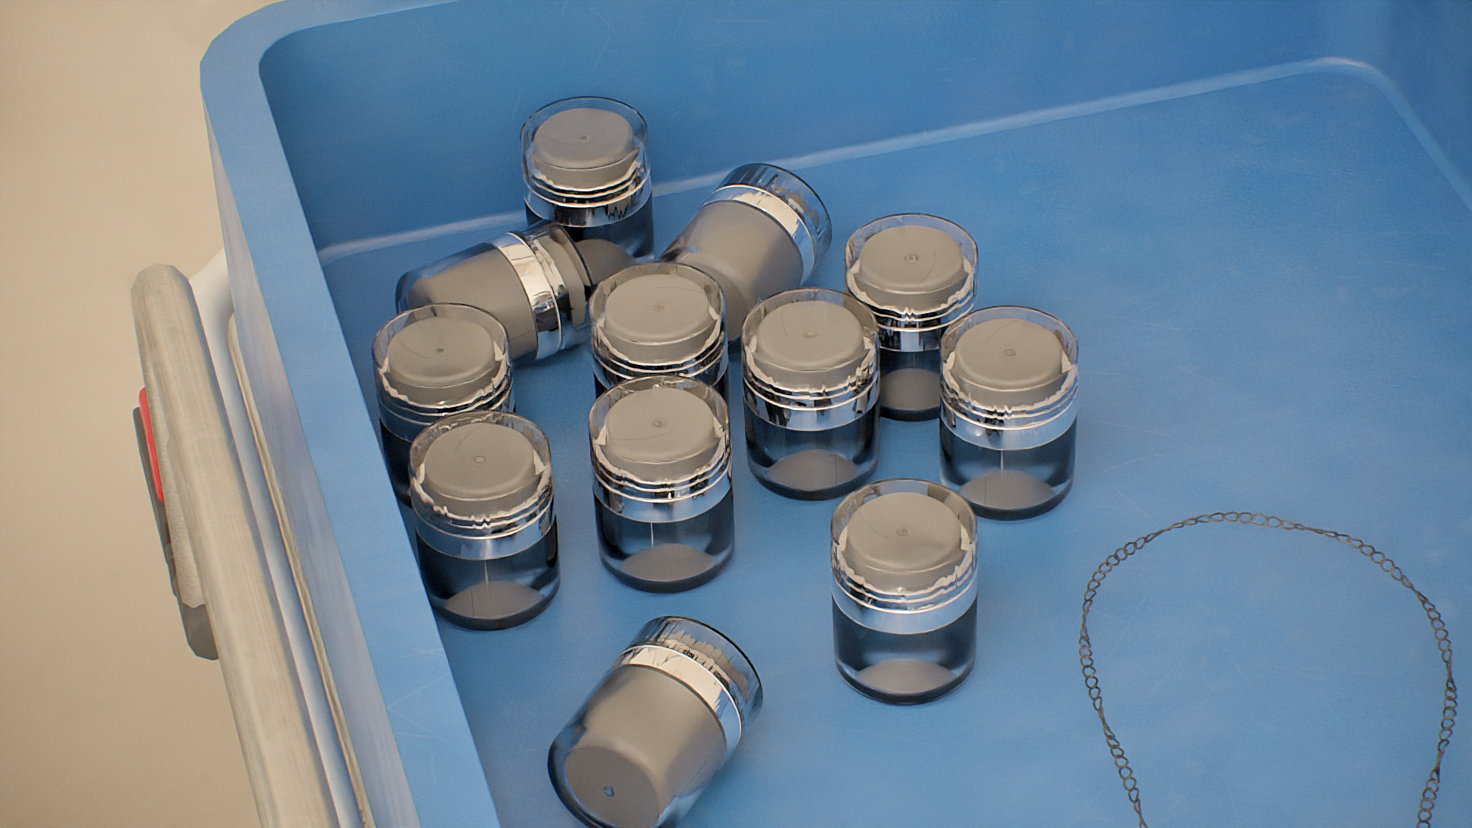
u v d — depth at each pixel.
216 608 1.401
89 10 1.934
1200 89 1.952
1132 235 1.857
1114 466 1.722
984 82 1.916
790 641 1.638
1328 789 1.557
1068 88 1.933
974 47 1.900
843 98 1.898
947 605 1.570
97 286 2.040
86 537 2.143
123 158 1.995
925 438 1.742
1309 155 1.905
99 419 2.095
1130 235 1.857
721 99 1.878
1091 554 1.675
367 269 1.856
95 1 1.932
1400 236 1.849
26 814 2.260
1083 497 1.706
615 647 1.639
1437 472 1.711
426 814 1.377
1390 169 1.893
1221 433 1.737
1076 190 1.888
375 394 1.780
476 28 1.813
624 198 1.800
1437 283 1.819
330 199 1.850
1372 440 1.730
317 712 1.637
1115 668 1.618
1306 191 1.881
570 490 1.721
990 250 1.852
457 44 1.815
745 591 1.664
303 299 1.620
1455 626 1.631
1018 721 1.595
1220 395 1.759
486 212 1.881
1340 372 1.769
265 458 1.796
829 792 1.566
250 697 1.356
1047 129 1.930
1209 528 1.686
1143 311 1.810
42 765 2.239
